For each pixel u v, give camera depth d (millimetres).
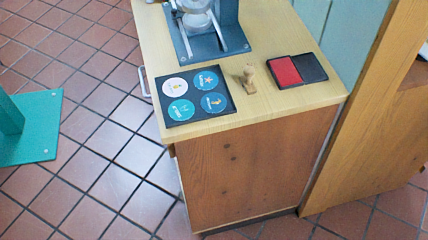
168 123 936
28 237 1647
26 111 2073
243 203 1406
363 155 1300
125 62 2295
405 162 1468
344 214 1654
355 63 921
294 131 1064
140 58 2310
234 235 1618
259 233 1620
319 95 977
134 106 2079
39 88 2192
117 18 2559
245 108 960
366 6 823
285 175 1298
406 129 1219
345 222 1632
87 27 2514
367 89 935
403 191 1708
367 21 833
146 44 1124
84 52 2365
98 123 2017
